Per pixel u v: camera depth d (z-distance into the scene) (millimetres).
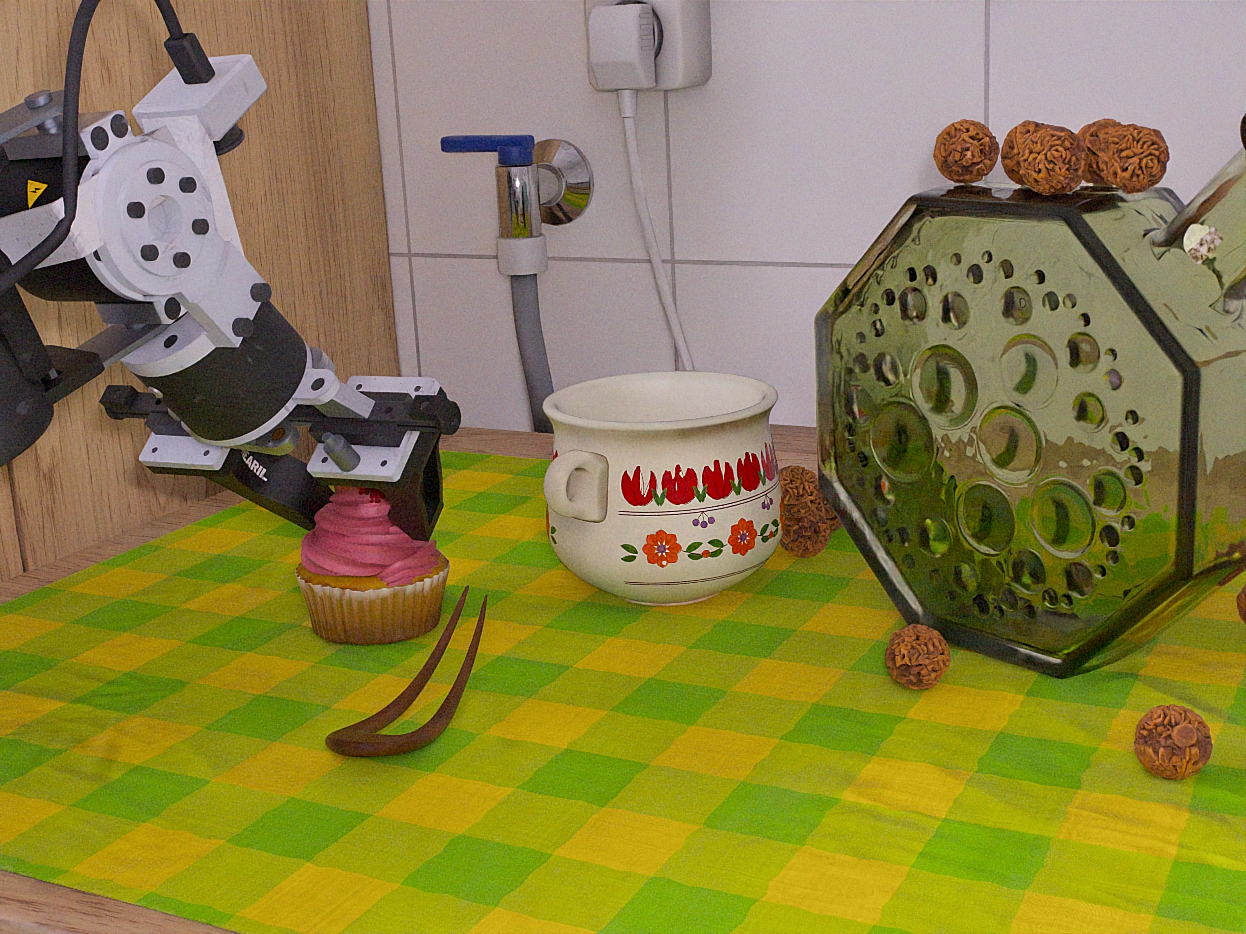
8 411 550
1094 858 521
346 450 648
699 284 1071
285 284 1077
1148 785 566
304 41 1075
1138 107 922
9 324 558
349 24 1114
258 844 559
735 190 1043
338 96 1109
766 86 1017
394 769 608
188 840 564
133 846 562
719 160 1043
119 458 960
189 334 617
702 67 1018
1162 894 499
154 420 708
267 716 661
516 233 1051
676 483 715
